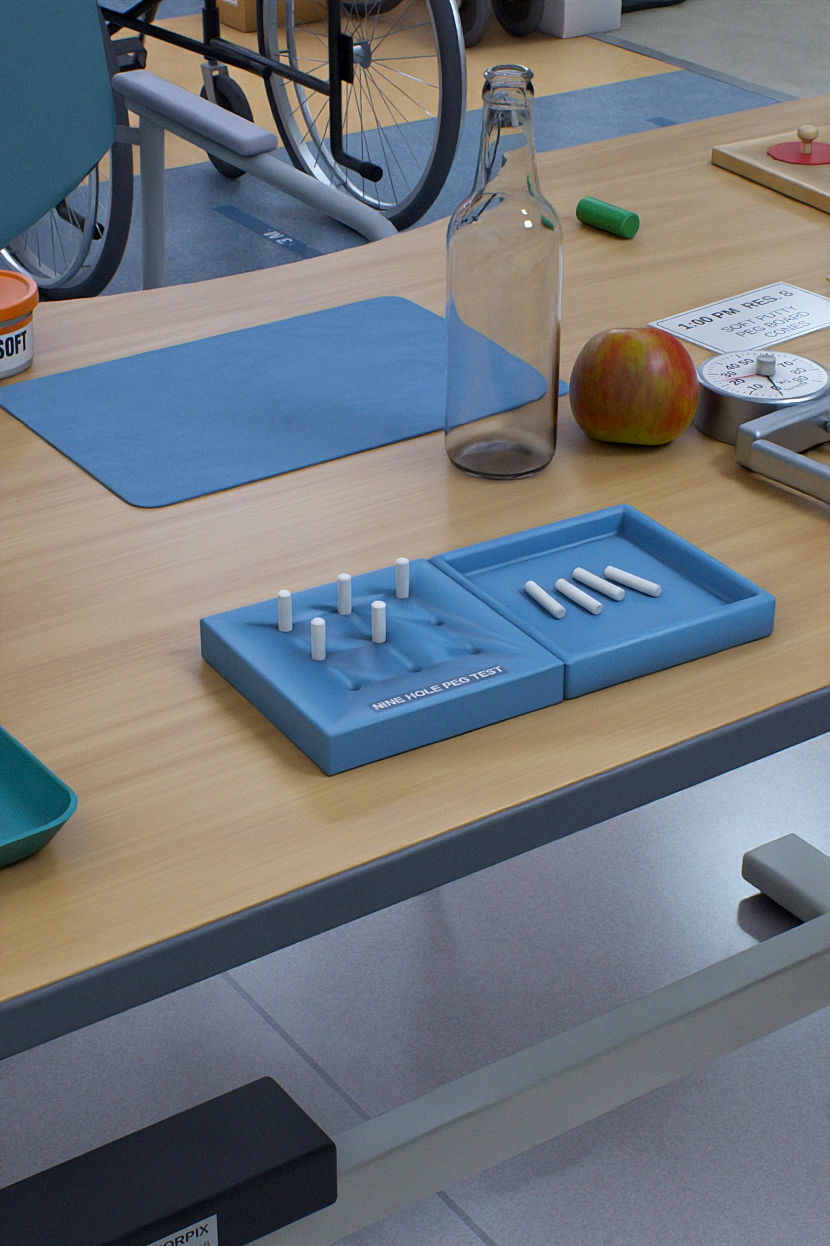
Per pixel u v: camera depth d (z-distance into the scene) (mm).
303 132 4478
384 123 4532
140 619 1119
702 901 2209
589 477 1264
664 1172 1874
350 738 988
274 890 918
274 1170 1480
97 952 881
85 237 3402
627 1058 1685
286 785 986
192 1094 1960
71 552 1183
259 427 1319
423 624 1068
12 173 2199
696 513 1224
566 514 1222
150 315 1484
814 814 2343
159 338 1448
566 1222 1823
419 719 1005
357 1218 1582
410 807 971
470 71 4876
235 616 1075
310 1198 1507
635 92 4731
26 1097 1956
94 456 1284
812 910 2135
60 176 2220
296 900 920
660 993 1729
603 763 1002
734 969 1756
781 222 1648
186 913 904
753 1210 1835
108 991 881
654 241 1611
